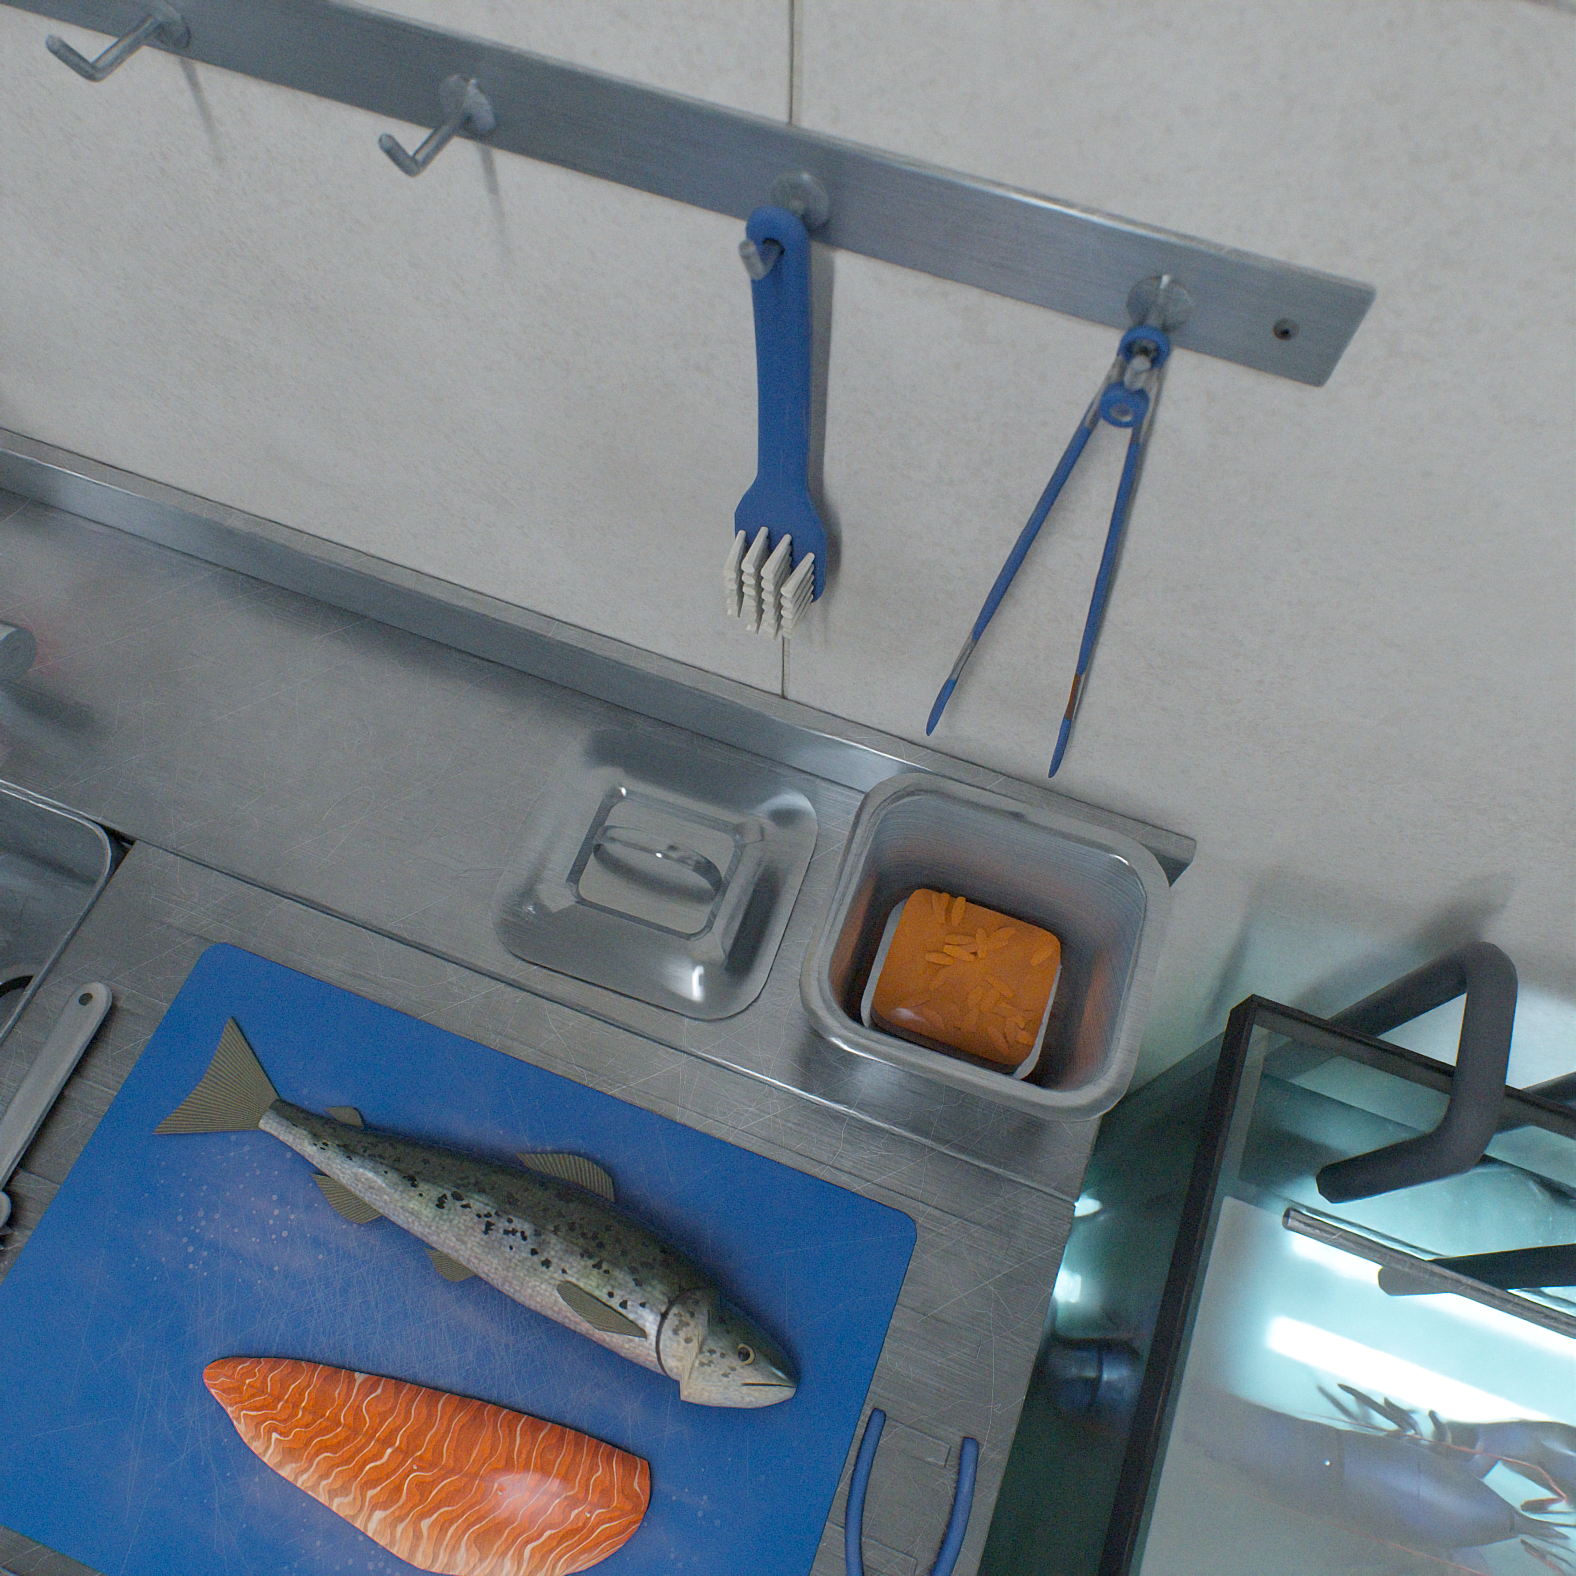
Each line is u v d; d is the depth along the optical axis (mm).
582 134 417
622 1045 711
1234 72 326
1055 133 360
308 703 794
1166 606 532
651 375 522
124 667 802
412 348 568
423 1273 647
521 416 584
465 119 420
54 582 828
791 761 773
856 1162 686
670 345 501
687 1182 669
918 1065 605
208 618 819
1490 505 420
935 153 380
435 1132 677
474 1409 613
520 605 761
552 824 756
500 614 755
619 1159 673
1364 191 341
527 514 661
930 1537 612
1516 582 446
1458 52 302
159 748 778
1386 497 434
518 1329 637
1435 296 361
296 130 472
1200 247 370
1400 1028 835
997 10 335
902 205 395
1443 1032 815
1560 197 324
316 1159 660
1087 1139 689
